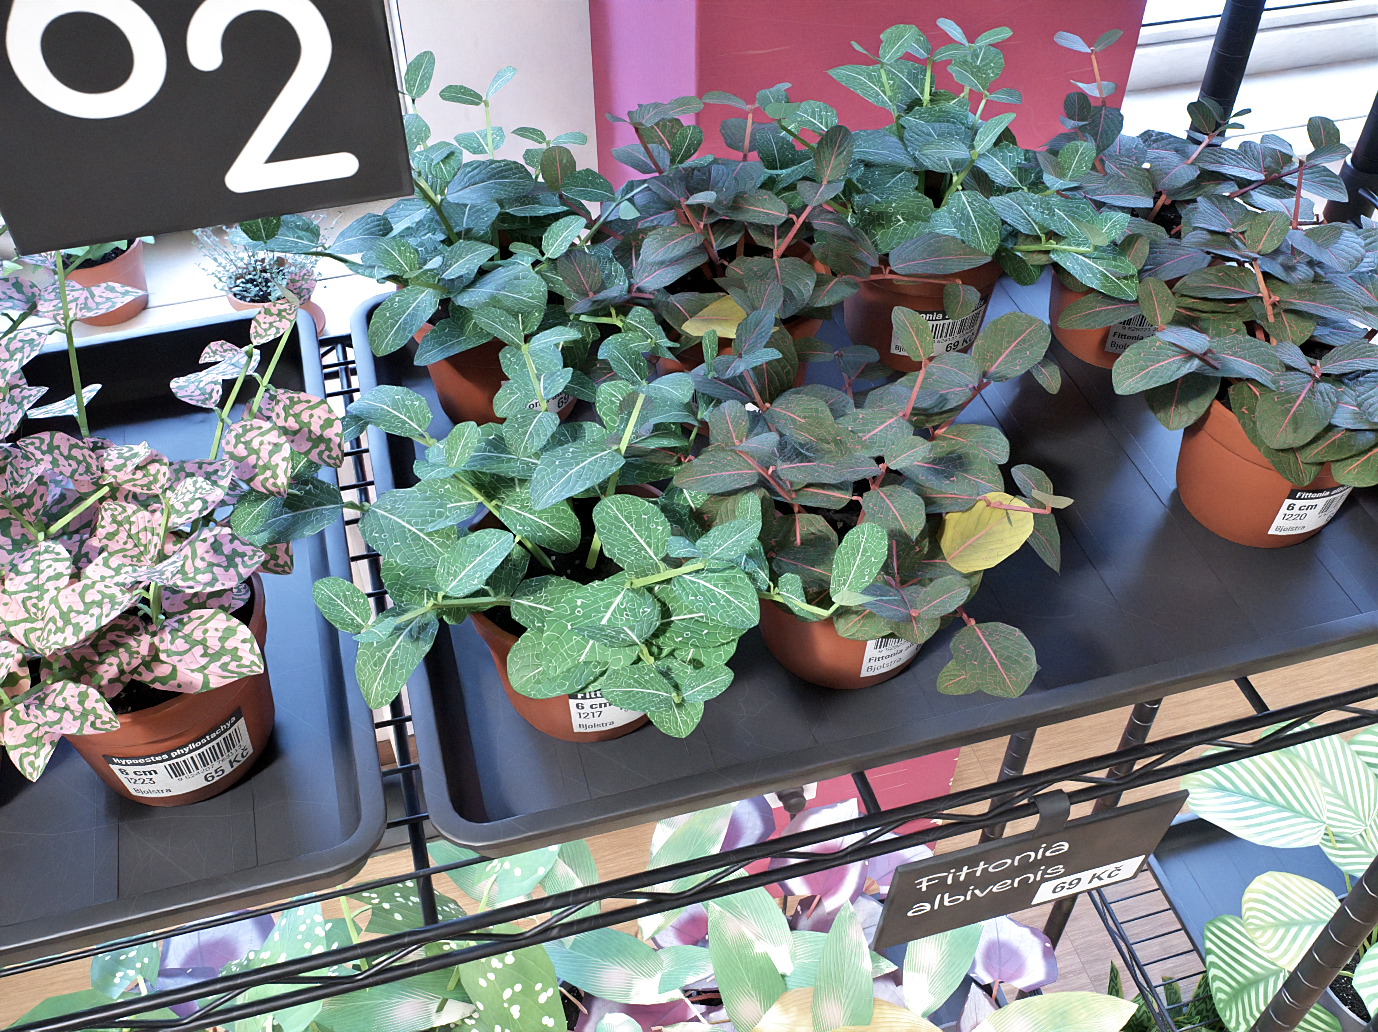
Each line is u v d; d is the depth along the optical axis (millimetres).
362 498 567
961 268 501
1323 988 738
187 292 1466
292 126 226
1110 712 2204
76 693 349
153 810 452
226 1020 427
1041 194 538
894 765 1789
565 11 1348
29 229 227
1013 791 464
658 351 489
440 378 558
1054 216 527
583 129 1447
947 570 424
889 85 583
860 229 539
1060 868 522
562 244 503
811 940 985
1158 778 491
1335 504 515
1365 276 524
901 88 610
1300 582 524
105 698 383
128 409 598
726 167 538
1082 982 1876
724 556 376
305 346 587
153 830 446
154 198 229
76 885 432
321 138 229
